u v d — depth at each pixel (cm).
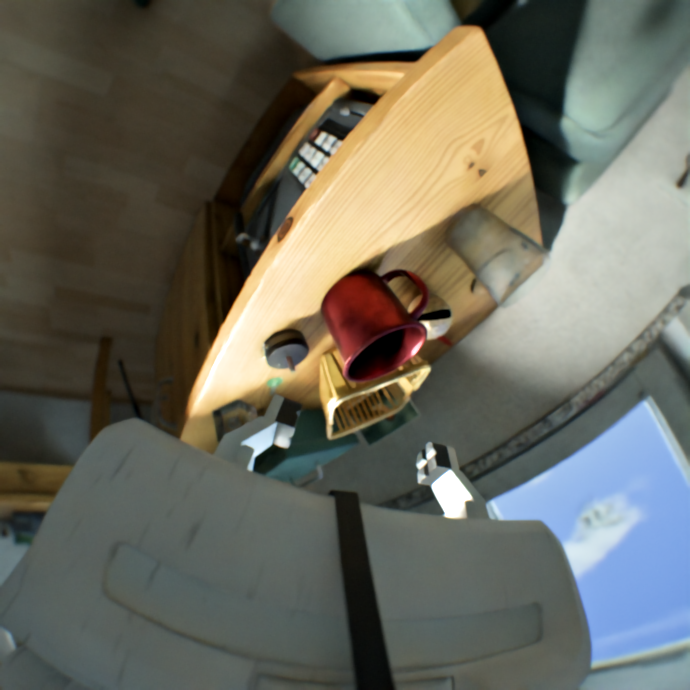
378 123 14.1
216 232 54.3
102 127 37.2
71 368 86.3
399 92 13.2
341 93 34.4
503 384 47.7
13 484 30.2
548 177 33.7
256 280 21.5
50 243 48.5
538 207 45.4
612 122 17.1
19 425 62.4
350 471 71.1
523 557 6.7
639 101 13.6
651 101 12.8
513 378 46.5
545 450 47.1
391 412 44.0
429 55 11.7
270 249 20.7
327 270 23.2
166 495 5.5
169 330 67.9
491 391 49.3
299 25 27.2
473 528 7.7
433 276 31.0
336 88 33.3
